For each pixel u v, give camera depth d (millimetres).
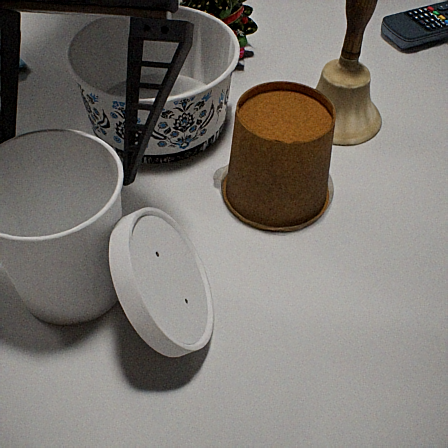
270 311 438
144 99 471
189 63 600
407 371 408
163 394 395
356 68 532
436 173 534
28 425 380
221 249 475
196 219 495
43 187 434
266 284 454
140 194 513
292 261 468
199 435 378
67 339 421
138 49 378
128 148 385
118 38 575
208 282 438
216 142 557
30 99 597
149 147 520
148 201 508
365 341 423
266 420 384
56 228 465
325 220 496
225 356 414
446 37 677
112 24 562
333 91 537
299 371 407
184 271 416
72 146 411
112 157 390
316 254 473
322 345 420
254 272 461
